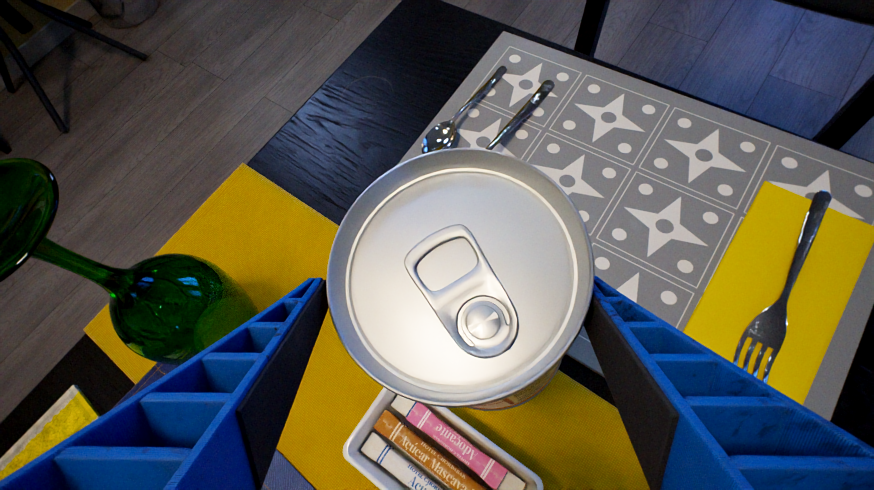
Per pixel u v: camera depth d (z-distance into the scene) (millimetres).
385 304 127
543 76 452
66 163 1554
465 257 127
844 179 365
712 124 403
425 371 118
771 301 332
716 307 336
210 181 1430
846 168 368
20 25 1503
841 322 322
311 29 1655
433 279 127
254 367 88
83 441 71
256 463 83
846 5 557
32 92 1737
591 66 449
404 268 130
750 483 63
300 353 108
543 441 322
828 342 317
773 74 1294
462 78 473
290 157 463
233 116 1532
